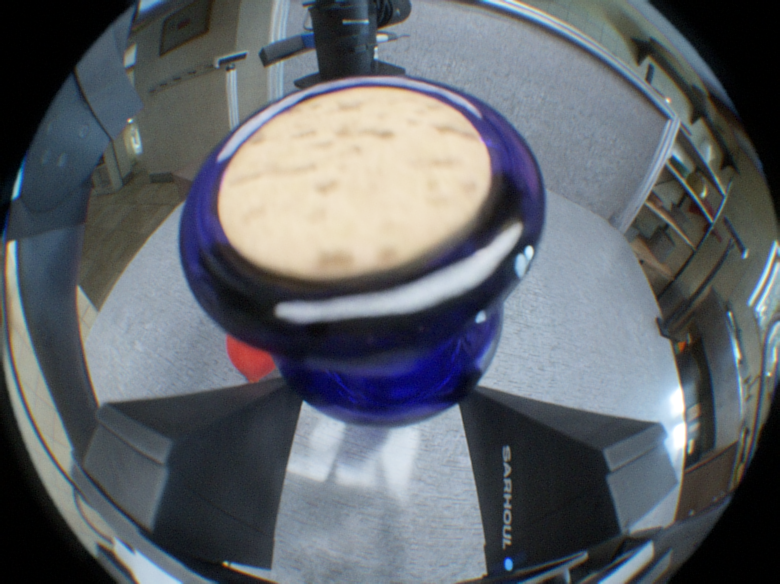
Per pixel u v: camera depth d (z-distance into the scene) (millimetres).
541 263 515
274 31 441
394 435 289
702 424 837
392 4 143
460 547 207
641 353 410
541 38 370
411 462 272
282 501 221
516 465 60
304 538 197
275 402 80
